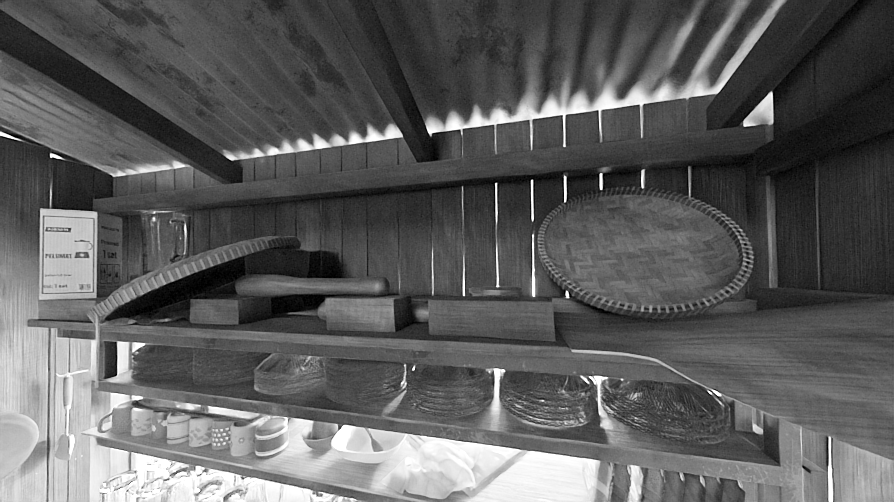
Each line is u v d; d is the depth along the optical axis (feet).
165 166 3.982
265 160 3.496
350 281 1.876
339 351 1.697
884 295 1.416
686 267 1.924
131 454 4.192
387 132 3.085
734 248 1.832
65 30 2.228
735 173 2.317
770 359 1.081
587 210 2.532
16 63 2.012
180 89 2.723
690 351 1.174
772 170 1.982
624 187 2.518
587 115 2.600
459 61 2.286
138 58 2.437
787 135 1.858
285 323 2.035
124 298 1.761
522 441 1.652
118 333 2.176
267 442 2.182
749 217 2.277
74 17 2.127
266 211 3.482
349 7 1.562
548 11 1.903
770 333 1.185
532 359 1.424
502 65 2.304
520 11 1.937
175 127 2.890
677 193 2.416
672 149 2.256
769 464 1.353
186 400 2.304
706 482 1.488
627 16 1.939
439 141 2.947
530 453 2.212
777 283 2.080
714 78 2.287
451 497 1.790
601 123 2.577
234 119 3.053
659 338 1.322
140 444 2.391
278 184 3.199
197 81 2.574
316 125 3.029
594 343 1.327
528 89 2.517
